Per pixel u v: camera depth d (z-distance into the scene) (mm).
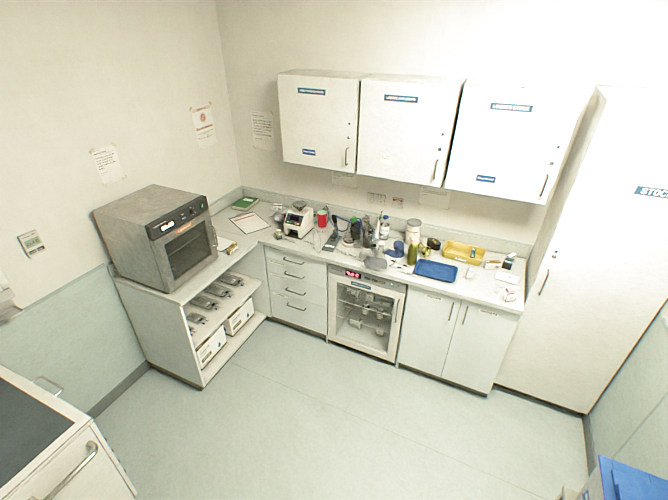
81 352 2278
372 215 2837
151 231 1921
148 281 2195
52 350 2109
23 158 1754
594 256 1880
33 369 2040
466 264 2429
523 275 2326
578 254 1908
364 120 2236
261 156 3052
